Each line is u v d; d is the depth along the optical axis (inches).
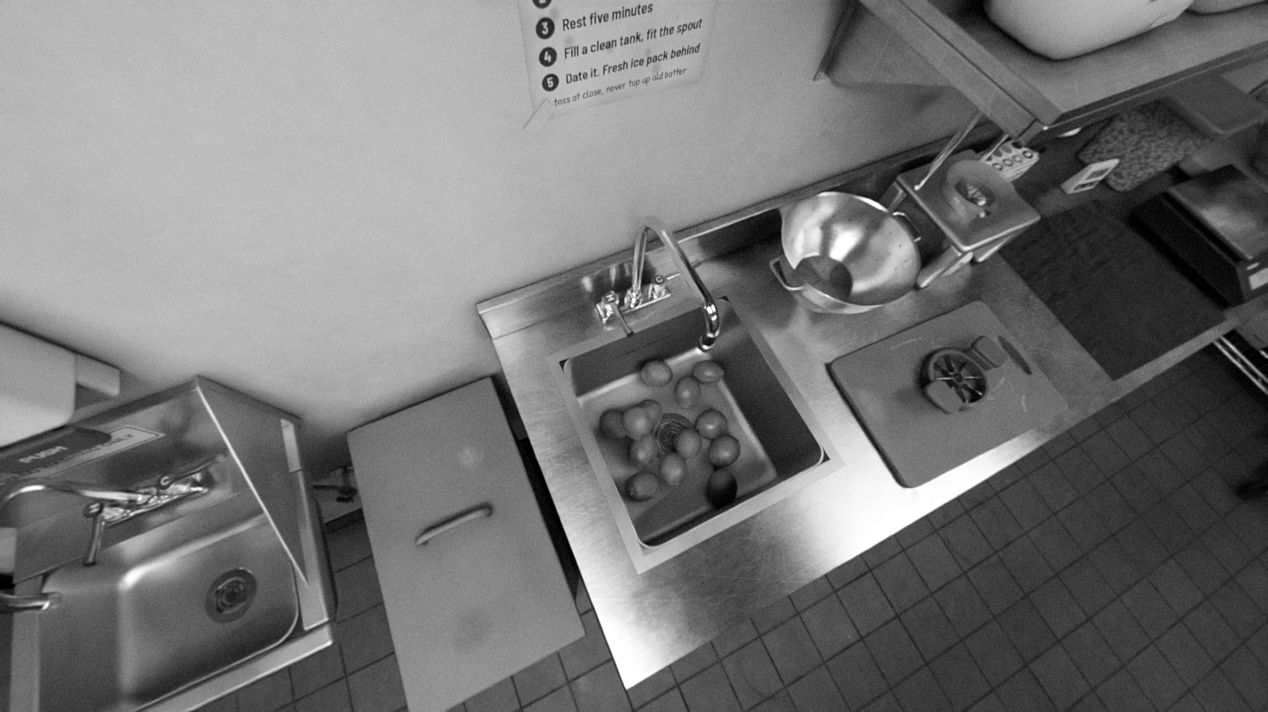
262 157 15.72
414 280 24.55
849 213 33.58
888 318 34.09
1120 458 67.20
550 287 29.32
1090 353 33.58
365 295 23.90
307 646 25.20
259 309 21.55
